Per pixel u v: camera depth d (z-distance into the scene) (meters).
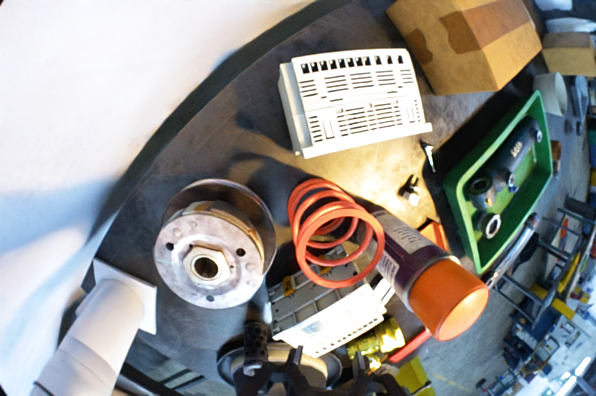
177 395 0.446
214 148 0.255
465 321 0.139
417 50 0.249
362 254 0.336
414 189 0.307
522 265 2.129
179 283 0.205
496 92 0.308
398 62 0.189
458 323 0.136
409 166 0.311
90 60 0.077
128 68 0.123
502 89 0.309
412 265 0.183
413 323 0.424
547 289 2.216
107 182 0.250
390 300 0.381
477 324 2.238
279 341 0.361
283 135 0.267
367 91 0.180
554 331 1.963
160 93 0.209
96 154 0.172
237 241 0.205
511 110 0.309
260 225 0.266
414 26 0.218
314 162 0.283
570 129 0.417
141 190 0.247
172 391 0.445
